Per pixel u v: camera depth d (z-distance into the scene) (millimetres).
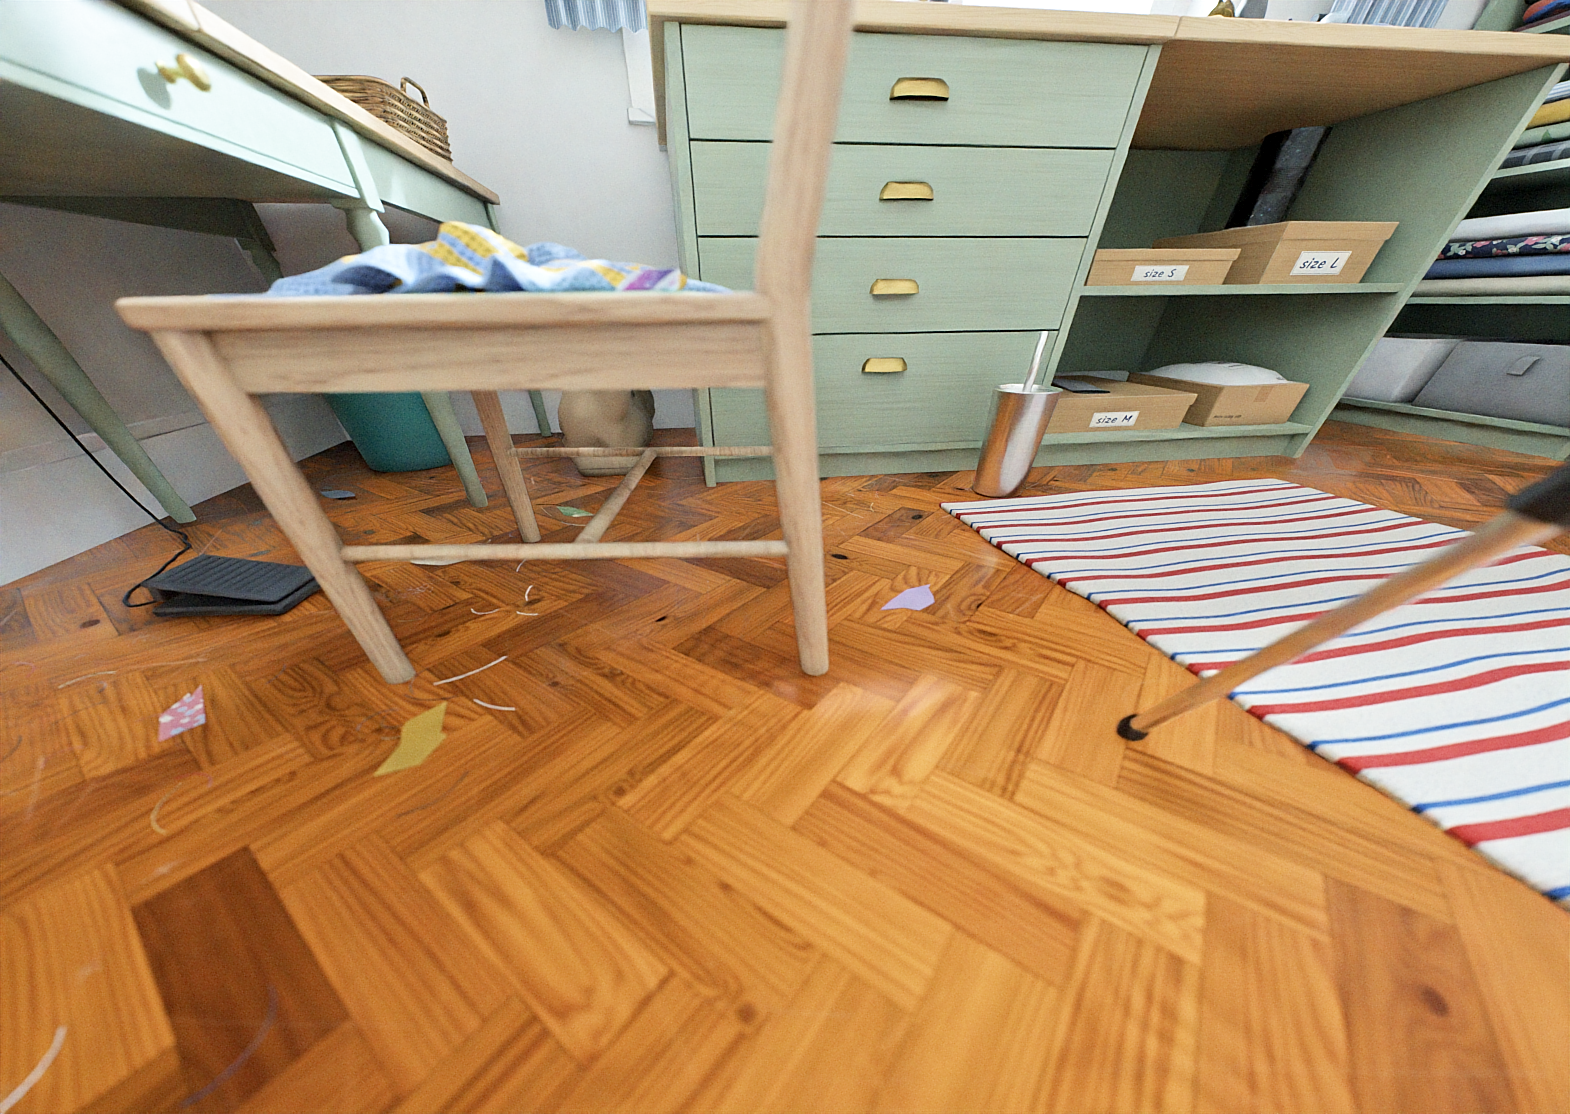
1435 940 330
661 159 1300
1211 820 408
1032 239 936
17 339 782
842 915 347
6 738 500
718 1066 279
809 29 261
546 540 907
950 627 652
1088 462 1286
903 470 1233
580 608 702
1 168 556
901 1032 291
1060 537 879
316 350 362
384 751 480
